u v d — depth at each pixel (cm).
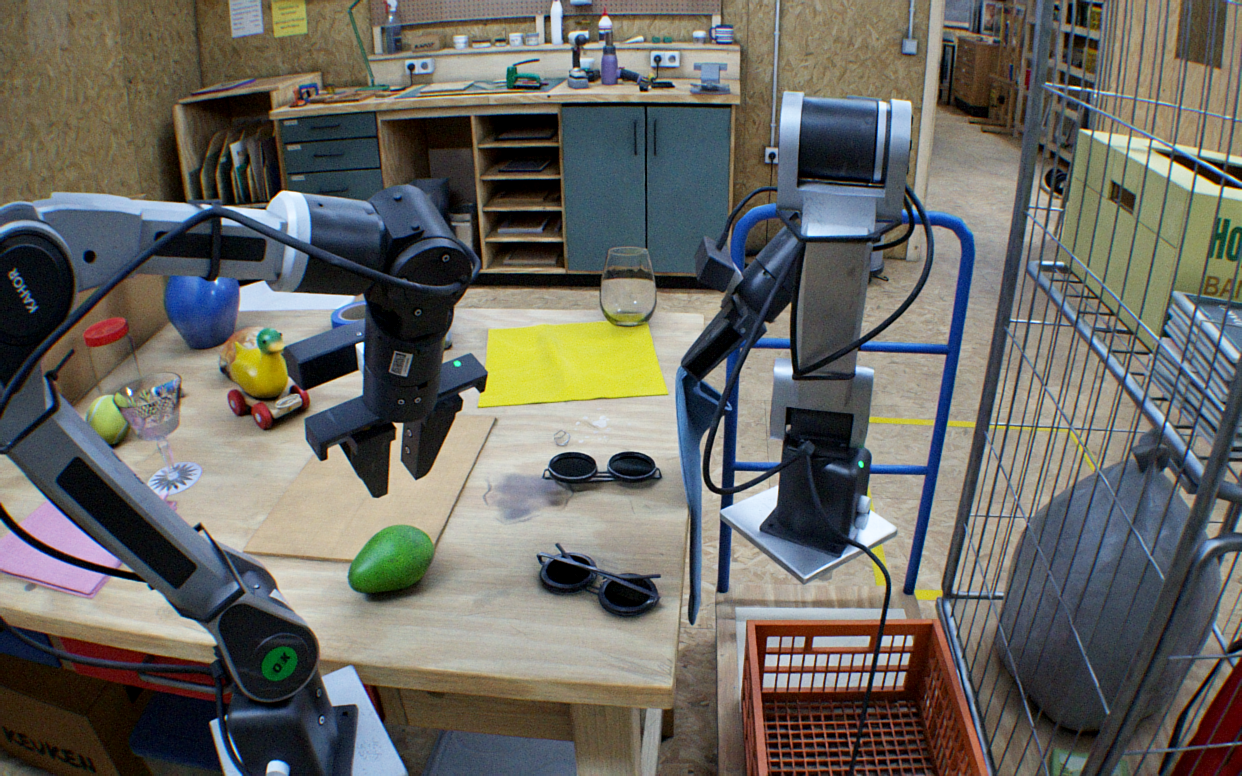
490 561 82.4
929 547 230.2
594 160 360.8
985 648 172.2
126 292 123.2
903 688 159.1
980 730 152.1
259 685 50.6
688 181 363.2
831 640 175.0
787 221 58.6
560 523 87.8
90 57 306.6
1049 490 254.2
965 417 293.6
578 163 361.9
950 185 596.2
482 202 377.4
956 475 261.4
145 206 38.5
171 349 127.1
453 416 66.7
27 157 277.8
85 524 40.6
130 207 36.9
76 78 300.0
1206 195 95.1
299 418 106.8
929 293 398.6
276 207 45.2
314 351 59.4
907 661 169.4
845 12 377.5
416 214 50.0
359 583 74.6
